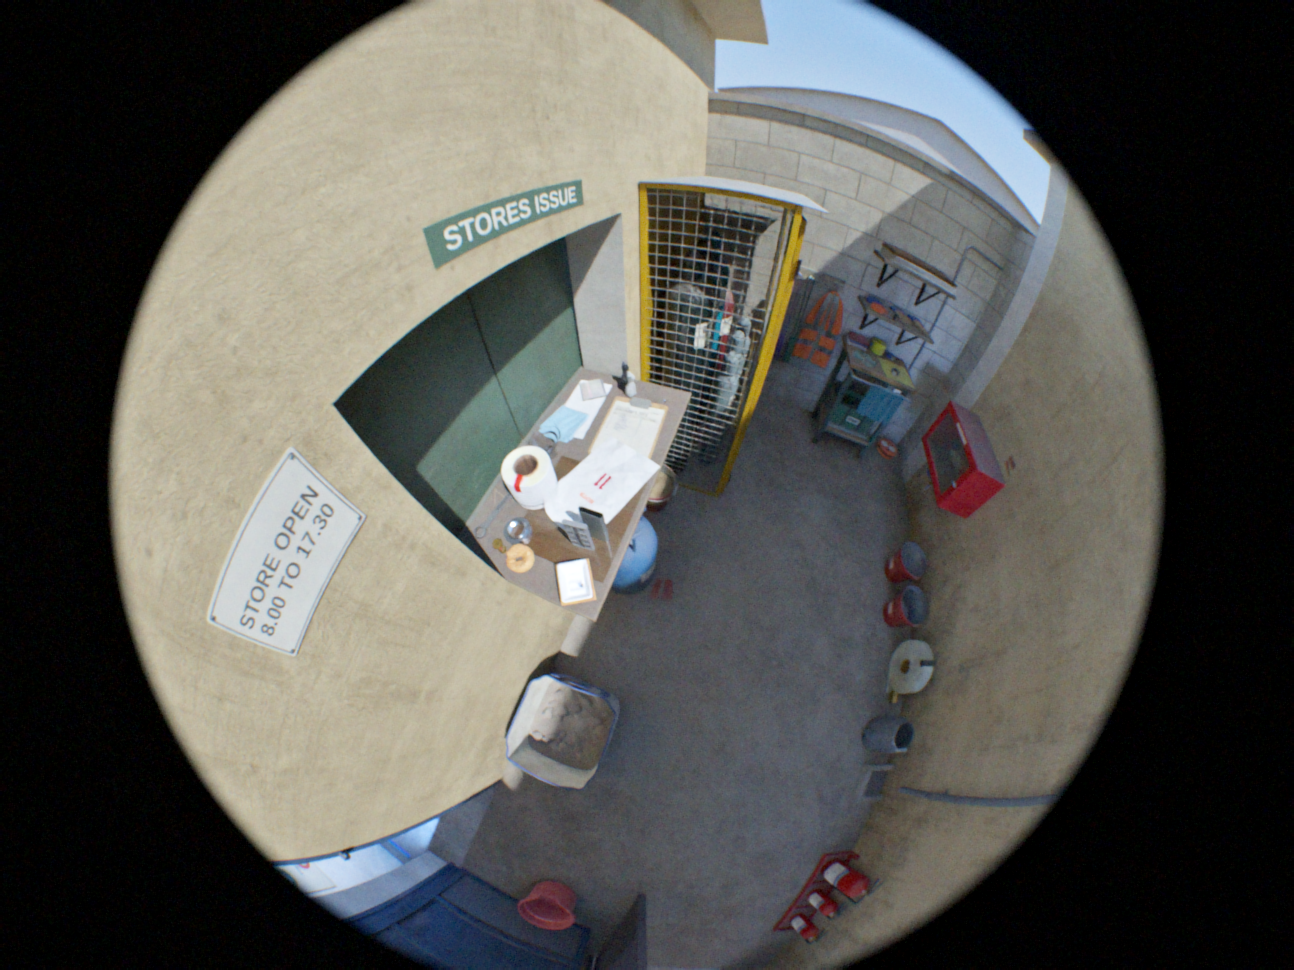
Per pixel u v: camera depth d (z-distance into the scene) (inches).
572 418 49.22
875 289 62.05
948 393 66.06
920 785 26.12
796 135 38.48
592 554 36.93
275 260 4.91
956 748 24.21
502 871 28.80
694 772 47.56
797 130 37.16
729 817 40.16
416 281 13.47
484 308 30.20
